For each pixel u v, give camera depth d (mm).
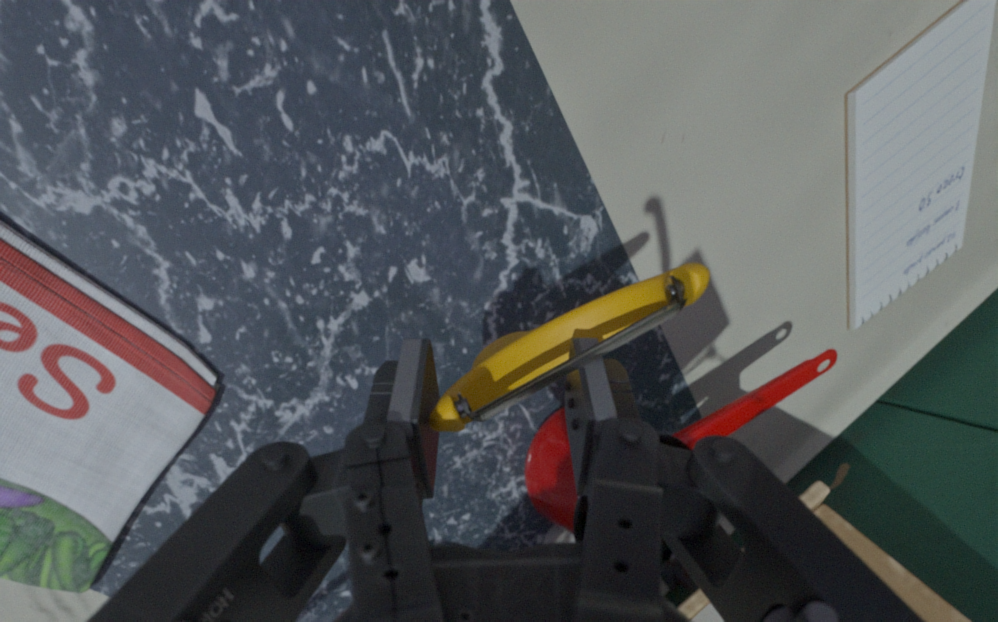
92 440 230
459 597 73
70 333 208
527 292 278
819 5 255
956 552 368
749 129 276
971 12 279
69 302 205
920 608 208
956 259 384
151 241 210
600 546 72
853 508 436
